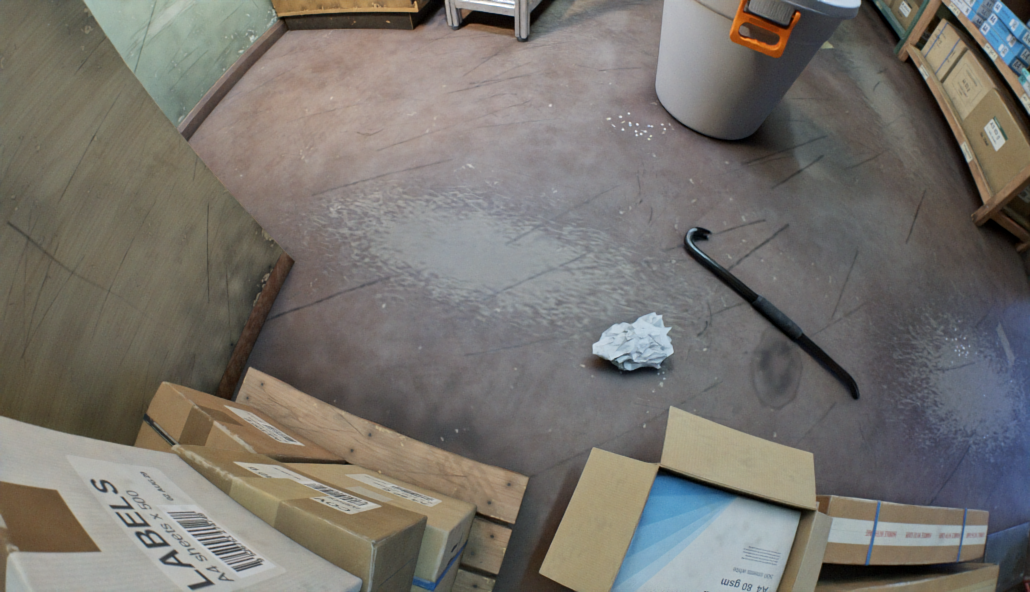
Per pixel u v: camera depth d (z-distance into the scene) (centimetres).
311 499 28.4
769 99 88.1
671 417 59.8
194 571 12.5
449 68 123.7
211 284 67.4
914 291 83.5
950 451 62.2
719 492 53.6
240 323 78.0
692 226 94.2
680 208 96.6
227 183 106.8
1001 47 66.2
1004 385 66.2
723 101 92.1
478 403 77.9
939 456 62.4
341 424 67.4
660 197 98.1
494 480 63.0
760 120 98.3
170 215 54.0
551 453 73.2
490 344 83.2
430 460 64.7
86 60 30.0
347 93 121.0
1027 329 72.6
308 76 127.9
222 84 125.1
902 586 41.3
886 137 111.5
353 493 37.4
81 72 29.9
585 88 117.1
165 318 57.0
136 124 42.2
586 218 95.8
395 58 128.4
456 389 79.3
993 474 55.3
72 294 37.2
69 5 23.6
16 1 15.8
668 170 102.0
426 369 81.2
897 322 80.0
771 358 78.9
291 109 119.8
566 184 100.4
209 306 67.8
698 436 57.6
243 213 72.0
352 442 66.0
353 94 120.5
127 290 47.8
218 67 121.1
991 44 71.7
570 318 85.1
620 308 85.7
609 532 50.9
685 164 103.0
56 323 34.7
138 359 51.5
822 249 90.5
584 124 109.8
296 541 23.1
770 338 80.9
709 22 75.0
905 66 140.2
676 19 83.9
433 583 34.3
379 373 80.9
